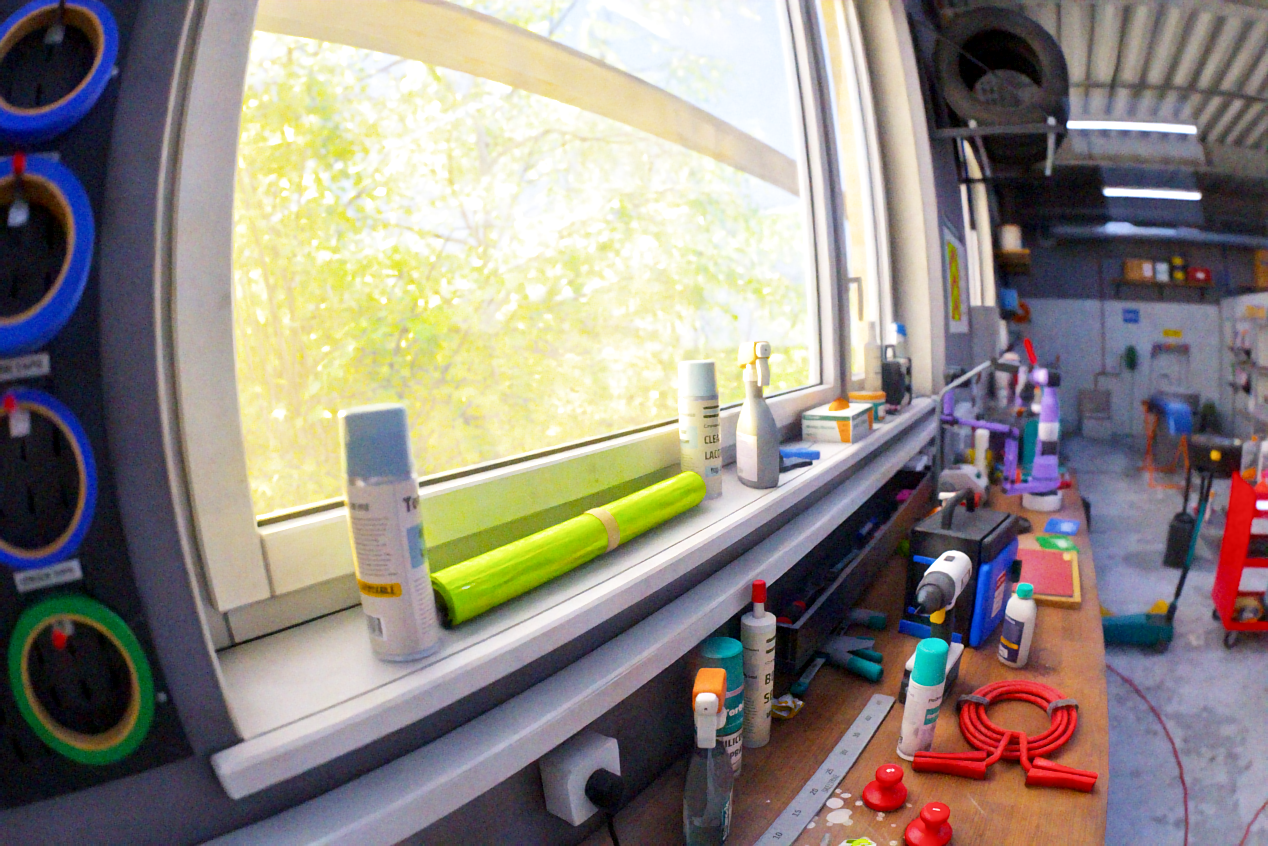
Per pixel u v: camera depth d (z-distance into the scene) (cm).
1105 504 440.1
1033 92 428.7
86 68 21.6
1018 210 753.7
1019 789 60.5
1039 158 225.0
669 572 71.9
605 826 67.5
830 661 104.7
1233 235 515.3
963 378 167.0
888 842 58.0
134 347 29.2
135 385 29.4
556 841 61.4
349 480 46.5
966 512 114.8
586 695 56.7
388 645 48.1
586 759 58.8
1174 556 288.2
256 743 34.0
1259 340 440.5
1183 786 118.4
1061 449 674.1
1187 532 281.9
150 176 28.5
